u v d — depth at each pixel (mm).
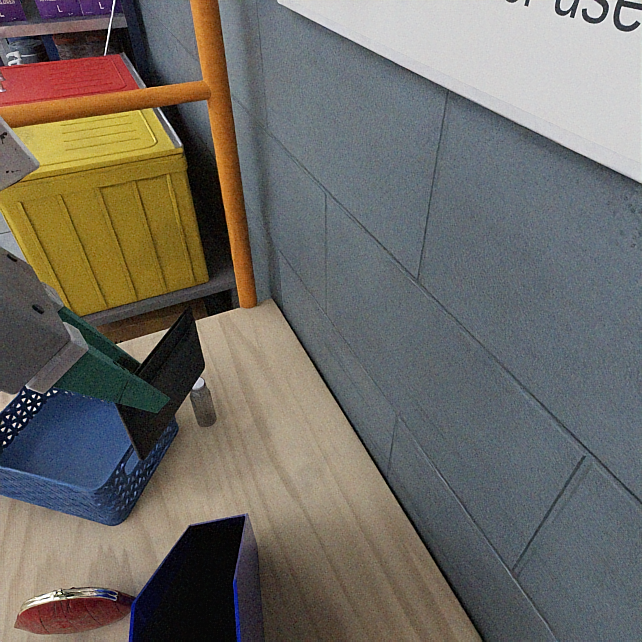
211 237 1497
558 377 370
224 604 648
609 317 313
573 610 441
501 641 587
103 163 1033
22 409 842
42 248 1085
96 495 661
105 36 2031
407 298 546
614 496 355
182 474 789
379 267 587
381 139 499
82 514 728
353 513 738
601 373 332
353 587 664
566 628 459
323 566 684
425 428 602
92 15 1623
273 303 1097
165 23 1327
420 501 686
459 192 411
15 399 825
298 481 777
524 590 505
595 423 350
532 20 281
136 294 1259
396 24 393
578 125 273
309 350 981
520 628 536
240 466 798
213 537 662
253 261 1210
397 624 632
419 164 451
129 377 311
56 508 743
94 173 1038
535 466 427
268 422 861
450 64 351
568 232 323
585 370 344
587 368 342
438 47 357
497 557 535
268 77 741
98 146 1086
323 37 548
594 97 260
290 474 787
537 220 343
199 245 1249
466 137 384
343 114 557
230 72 913
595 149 269
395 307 580
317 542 708
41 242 1080
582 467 375
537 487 433
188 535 607
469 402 493
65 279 1155
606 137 261
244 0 738
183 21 1132
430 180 443
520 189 349
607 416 339
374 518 733
